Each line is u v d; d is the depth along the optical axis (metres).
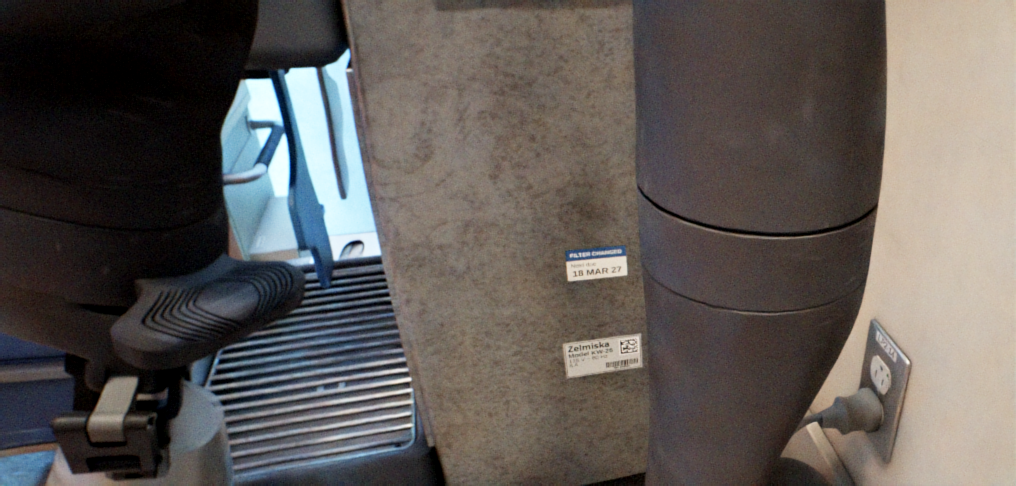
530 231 0.608
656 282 0.275
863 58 0.228
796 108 0.226
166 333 0.346
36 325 0.369
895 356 0.618
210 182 0.353
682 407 0.300
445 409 0.669
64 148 0.310
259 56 0.461
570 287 0.651
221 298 0.370
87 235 0.337
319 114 2.043
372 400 0.814
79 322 0.368
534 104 0.553
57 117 0.306
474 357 0.652
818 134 0.233
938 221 0.538
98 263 0.346
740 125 0.228
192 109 0.330
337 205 2.208
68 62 0.316
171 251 0.356
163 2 0.266
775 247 0.250
